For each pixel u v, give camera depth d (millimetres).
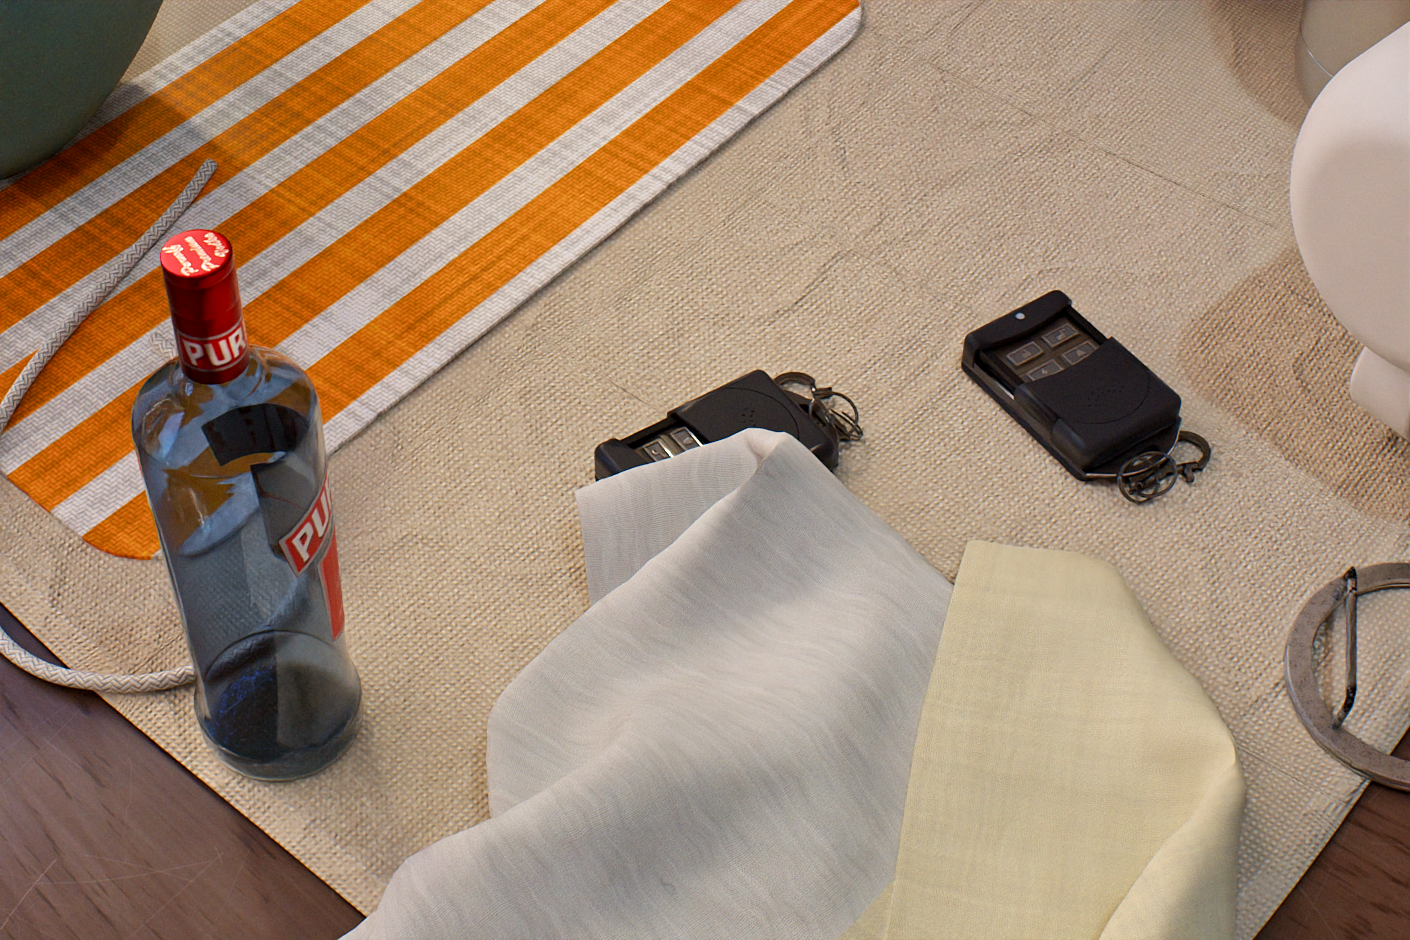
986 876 481
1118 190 677
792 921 463
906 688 518
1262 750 508
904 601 537
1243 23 742
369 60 742
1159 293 639
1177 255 652
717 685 517
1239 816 467
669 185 686
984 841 487
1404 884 474
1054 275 648
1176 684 508
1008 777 498
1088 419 583
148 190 692
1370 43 654
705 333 636
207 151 707
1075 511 574
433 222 676
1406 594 542
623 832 465
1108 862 482
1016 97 715
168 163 703
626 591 544
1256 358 616
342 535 579
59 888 493
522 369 627
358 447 605
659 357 629
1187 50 731
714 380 621
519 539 576
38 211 686
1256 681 525
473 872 460
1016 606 535
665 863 467
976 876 481
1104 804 492
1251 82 716
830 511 553
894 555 549
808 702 504
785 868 471
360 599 561
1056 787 495
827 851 477
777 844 475
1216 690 524
